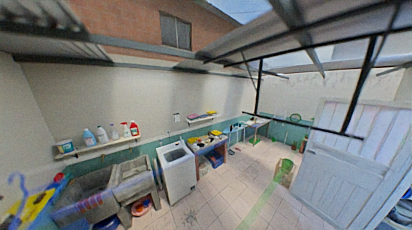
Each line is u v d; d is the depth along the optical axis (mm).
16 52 767
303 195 1686
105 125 1408
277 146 3547
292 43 822
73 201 1123
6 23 401
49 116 1056
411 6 351
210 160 2629
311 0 405
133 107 1581
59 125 1121
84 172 1352
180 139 2119
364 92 2091
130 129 1523
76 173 1298
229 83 2855
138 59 1485
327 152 1360
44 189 871
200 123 2514
